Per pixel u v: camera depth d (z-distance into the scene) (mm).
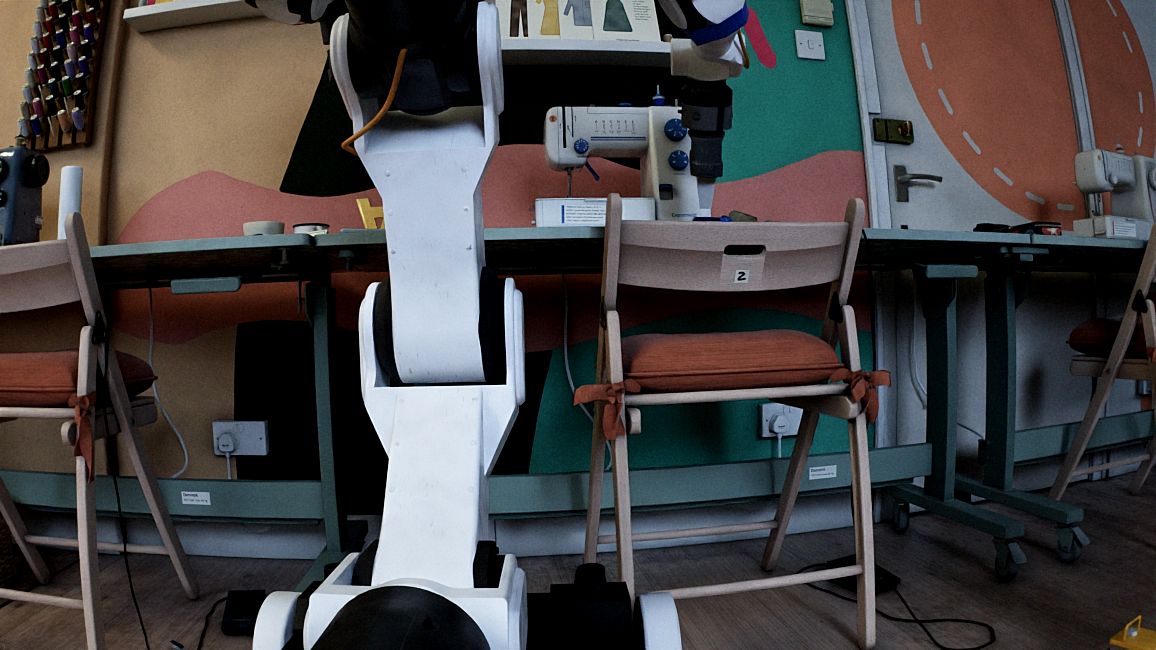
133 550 1377
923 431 2017
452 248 864
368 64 725
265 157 1831
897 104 2018
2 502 1269
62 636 1144
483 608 639
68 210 1203
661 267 1223
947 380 1641
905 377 2011
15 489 1446
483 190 1890
